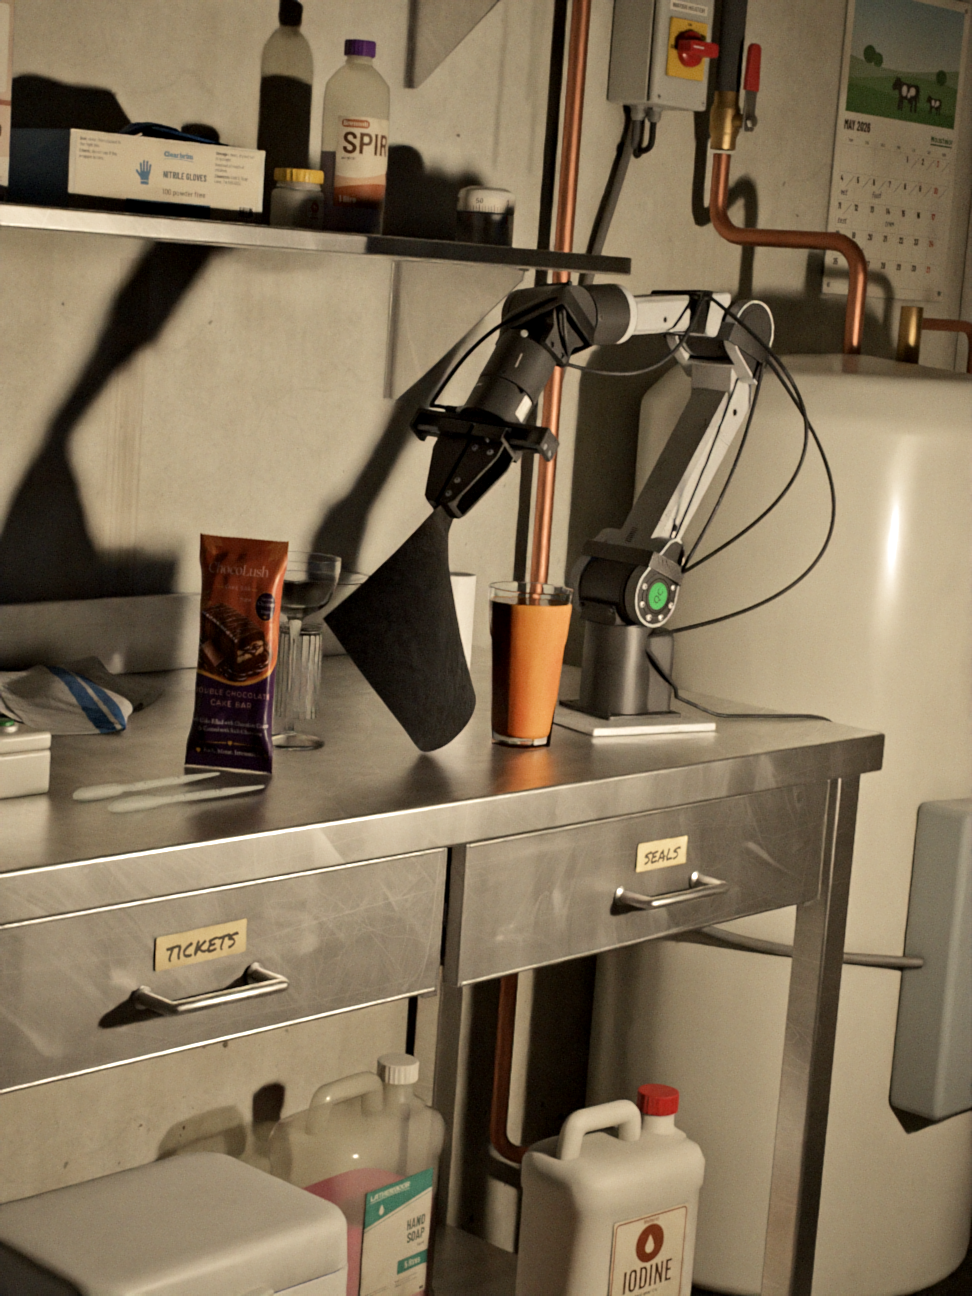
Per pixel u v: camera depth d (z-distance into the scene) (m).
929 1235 2.811
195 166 2.193
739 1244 2.760
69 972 1.717
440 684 2.131
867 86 3.228
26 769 1.862
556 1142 2.479
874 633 2.643
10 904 1.647
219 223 2.149
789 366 2.696
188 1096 2.613
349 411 2.629
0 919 1.642
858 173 3.244
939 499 2.633
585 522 2.949
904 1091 2.720
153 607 2.452
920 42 3.302
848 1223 2.752
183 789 1.932
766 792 2.311
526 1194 2.468
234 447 2.517
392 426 2.681
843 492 2.621
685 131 2.972
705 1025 2.748
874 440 2.611
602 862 2.144
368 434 2.656
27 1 2.246
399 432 2.691
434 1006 2.815
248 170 2.236
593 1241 2.414
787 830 2.348
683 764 2.184
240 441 2.522
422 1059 2.835
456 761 2.122
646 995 2.803
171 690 2.370
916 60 3.302
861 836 2.679
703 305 2.331
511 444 2.155
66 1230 2.132
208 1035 1.825
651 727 2.318
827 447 2.617
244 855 1.800
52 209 2.015
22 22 2.246
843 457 2.616
